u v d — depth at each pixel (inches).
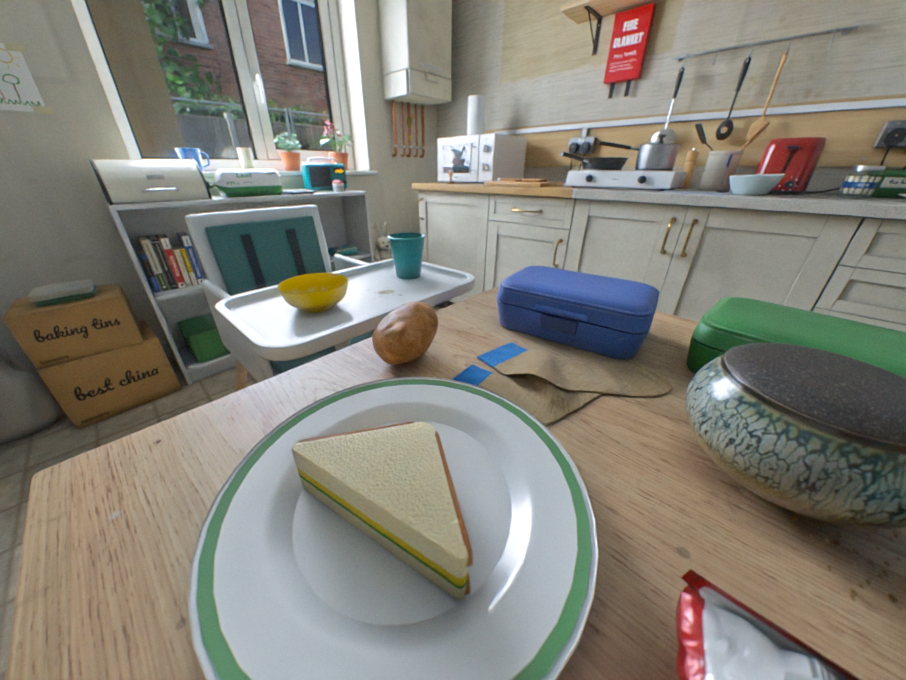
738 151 53.22
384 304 23.19
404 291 25.69
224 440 11.40
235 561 7.19
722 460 8.71
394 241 26.90
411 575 7.40
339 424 11.32
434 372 15.28
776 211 41.37
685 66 58.44
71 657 6.18
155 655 6.24
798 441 7.20
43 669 6.01
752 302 15.48
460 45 87.01
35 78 46.20
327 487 8.25
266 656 5.75
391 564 7.61
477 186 70.13
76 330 48.78
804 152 43.30
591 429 11.89
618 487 9.69
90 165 52.90
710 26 54.58
